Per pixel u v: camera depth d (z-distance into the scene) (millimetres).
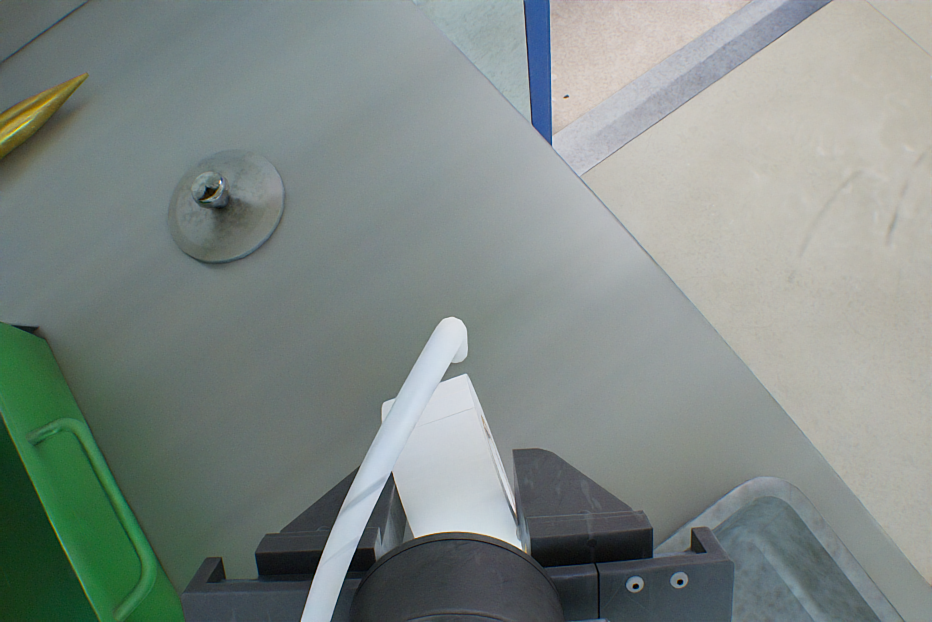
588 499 230
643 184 1240
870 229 1166
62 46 440
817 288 1150
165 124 409
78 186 406
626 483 321
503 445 333
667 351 336
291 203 383
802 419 1096
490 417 338
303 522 229
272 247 377
